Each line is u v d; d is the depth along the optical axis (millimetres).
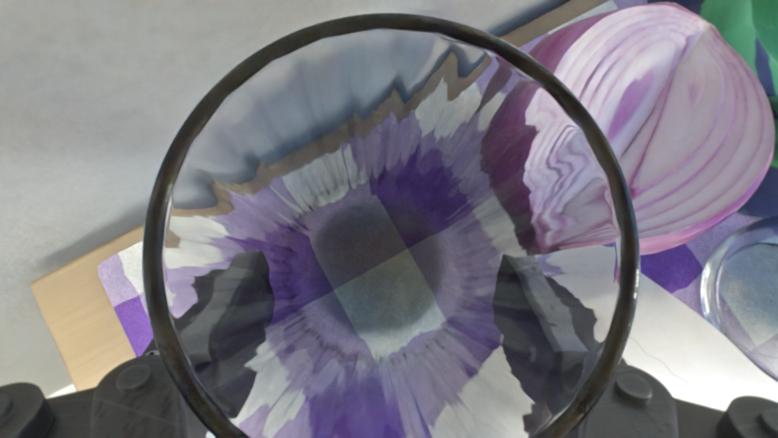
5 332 212
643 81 119
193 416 76
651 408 65
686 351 150
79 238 160
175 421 63
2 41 75
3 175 106
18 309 193
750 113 108
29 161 107
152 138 125
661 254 159
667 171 112
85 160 118
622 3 174
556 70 105
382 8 125
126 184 141
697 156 110
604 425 62
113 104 103
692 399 150
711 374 148
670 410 65
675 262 159
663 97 122
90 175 126
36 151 105
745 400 66
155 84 105
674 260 159
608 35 110
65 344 153
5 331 210
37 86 87
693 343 148
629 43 113
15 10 71
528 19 191
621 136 121
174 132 128
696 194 107
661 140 117
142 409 64
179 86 110
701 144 110
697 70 120
